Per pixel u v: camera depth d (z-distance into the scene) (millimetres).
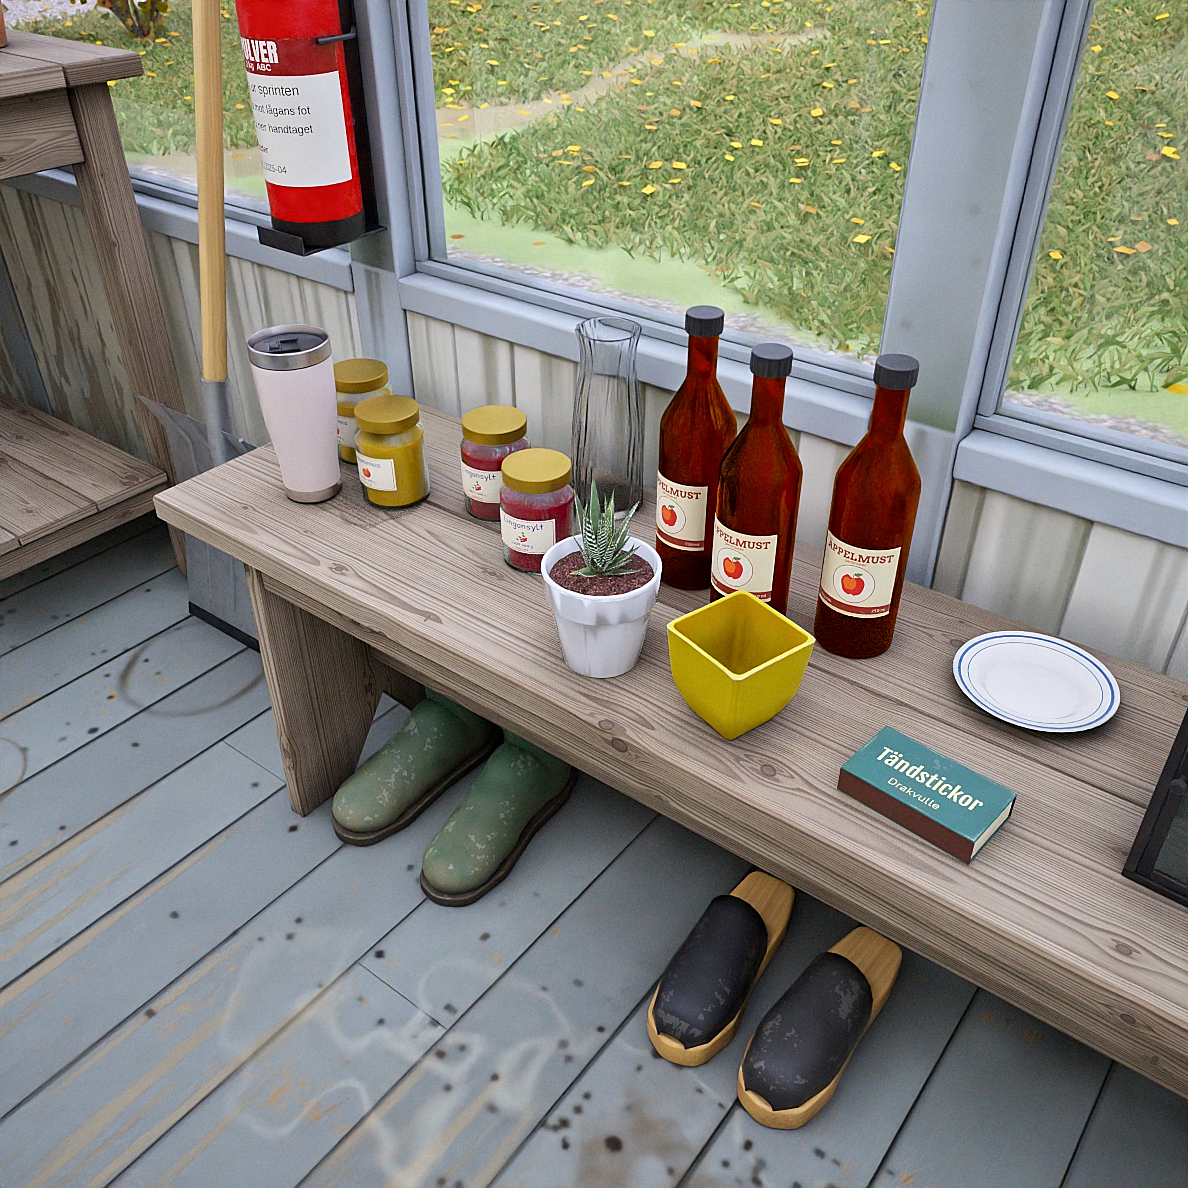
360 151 1328
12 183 1876
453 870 1315
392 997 1231
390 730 1592
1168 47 4484
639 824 1441
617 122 4386
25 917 1324
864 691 963
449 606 1070
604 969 1260
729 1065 1163
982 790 831
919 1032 1194
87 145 1491
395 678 1502
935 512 1078
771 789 866
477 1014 1213
